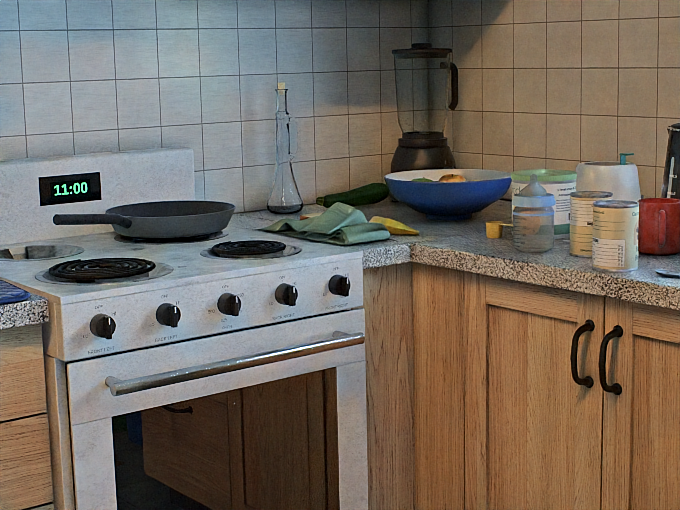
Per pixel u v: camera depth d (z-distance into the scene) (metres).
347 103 3.001
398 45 3.083
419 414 2.415
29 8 2.454
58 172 2.454
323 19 2.924
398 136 3.119
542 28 2.831
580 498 2.096
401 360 2.389
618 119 2.687
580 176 2.513
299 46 2.889
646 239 2.132
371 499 2.383
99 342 1.904
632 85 2.645
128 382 1.874
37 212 2.436
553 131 2.844
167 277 1.998
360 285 2.229
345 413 2.236
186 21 2.687
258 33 2.811
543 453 2.165
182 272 2.041
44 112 2.502
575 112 2.783
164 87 2.673
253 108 2.828
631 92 2.649
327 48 2.942
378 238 2.342
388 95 3.082
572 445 2.107
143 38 2.625
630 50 2.637
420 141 2.893
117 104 2.605
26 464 1.907
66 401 1.922
